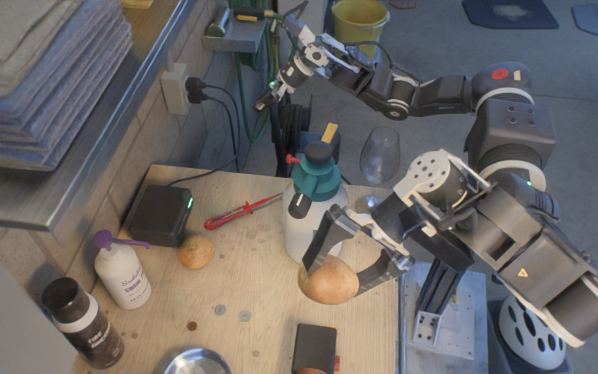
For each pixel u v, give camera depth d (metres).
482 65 2.973
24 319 0.326
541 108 0.810
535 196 0.710
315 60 0.994
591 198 2.265
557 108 2.701
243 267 0.987
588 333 0.531
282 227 1.055
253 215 1.076
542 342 1.574
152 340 0.884
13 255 0.713
